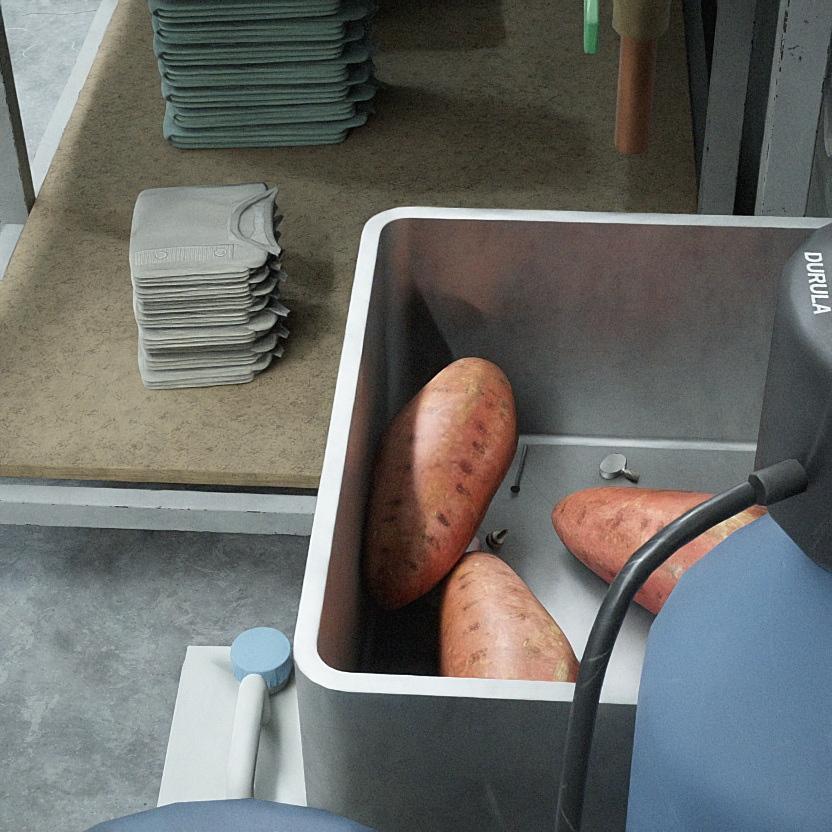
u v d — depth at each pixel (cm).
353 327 110.0
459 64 222.7
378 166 205.4
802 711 58.6
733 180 190.6
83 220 198.1
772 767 59.0
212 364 175.0
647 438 129.7
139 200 176.8
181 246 170.0
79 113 215.3
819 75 131.9
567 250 119.8
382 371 122.9
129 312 185.2
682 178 202.5
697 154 209.5
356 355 107.9
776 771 59.0
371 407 115.7
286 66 202.2
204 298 169.2
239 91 203.8
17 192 198.2
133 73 222.3
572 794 54.6
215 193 177.1
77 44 264.7
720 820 60.6
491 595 108.5
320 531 96.4
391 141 209.4
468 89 218.1
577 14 231.9
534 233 119.1
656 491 115.6
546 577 119.9
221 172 205.0
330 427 102.9
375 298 115.8
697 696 61.6
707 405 127.5
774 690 59.3
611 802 92.1
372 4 200.8
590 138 209.2
